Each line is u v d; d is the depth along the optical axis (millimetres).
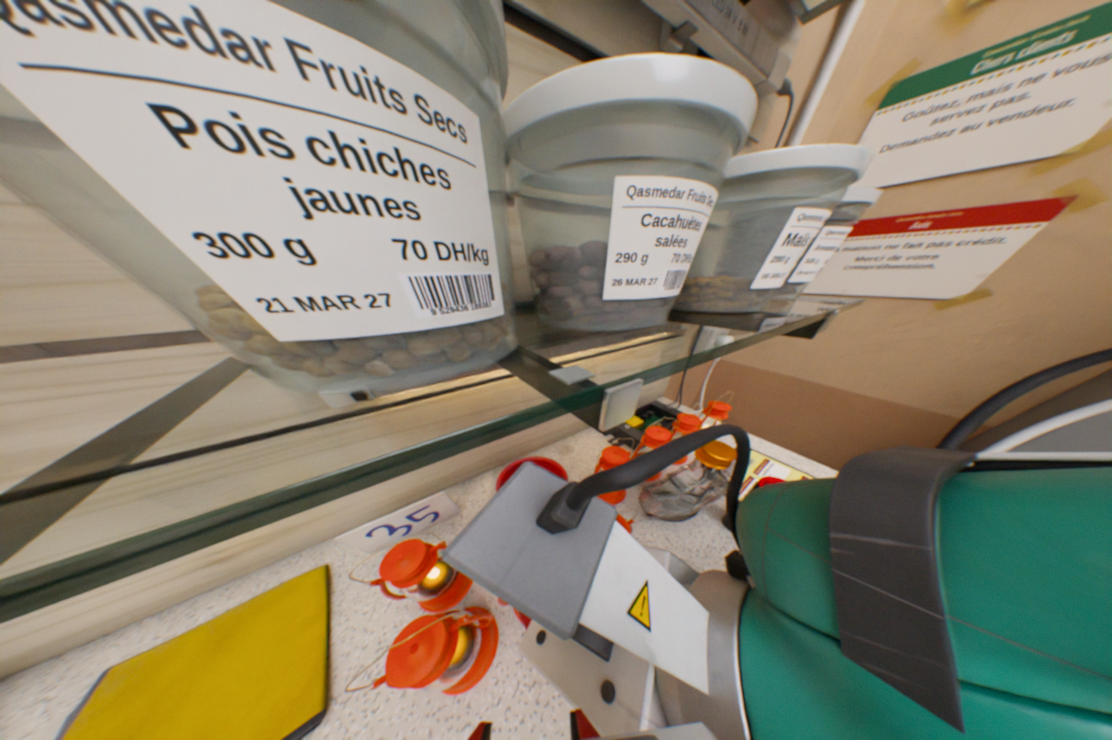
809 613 59
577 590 53
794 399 580
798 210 143
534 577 53
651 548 128
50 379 125
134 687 181
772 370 591
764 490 89
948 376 394
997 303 337
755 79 221
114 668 192
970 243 333
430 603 217
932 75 307
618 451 283
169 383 148
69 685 188
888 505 52
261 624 213
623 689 86
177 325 137
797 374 555
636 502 329
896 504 51
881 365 447
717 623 79
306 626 213
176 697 178
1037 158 283
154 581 209
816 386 536
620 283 120
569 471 381
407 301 60
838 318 465
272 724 165
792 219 147
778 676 63
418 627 147
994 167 303
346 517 282
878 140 354
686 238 114
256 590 243
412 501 327
